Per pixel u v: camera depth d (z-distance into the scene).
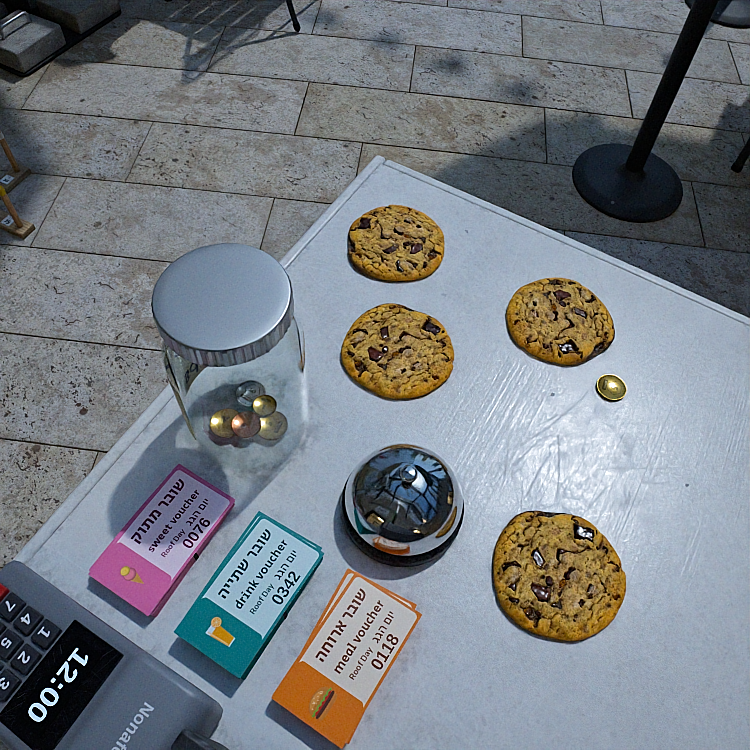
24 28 2.094
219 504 0.460
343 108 2.066
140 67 2.137
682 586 0.456
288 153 1.944
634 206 1.854
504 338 0.561
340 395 0.525
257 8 2.349
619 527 0.477
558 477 0.496
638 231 1.842
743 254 1.816
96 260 1.698
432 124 2.044
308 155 1.943
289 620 0.433
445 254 0.608
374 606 0.425
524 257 0.611
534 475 0.496
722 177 1.982
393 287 0.585
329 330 0.557
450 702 0.411
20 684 0.375
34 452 1.411
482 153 1.983
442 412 0.521
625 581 0.451
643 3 2.498
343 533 0.466
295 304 0.570
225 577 0.426
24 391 1.488
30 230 1.732
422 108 2.084
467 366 0.545
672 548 0.470
